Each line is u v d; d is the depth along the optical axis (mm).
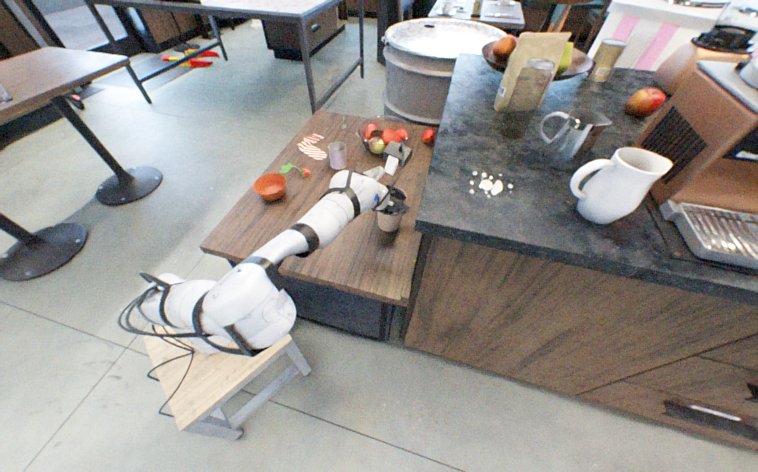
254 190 1024
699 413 843
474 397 1123
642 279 487
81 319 1330
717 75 487
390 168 746
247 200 1076
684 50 853
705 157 476
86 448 1014
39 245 1531
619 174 460
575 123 574
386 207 784
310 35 3376
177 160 2158
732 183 484
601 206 496
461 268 660
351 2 4792
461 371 1185
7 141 2325
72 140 2337
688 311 553
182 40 3967
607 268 491
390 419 1074
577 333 724
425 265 701
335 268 875
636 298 568
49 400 1112
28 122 2528
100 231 1688
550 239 507
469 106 842
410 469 979
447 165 650
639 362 742
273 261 391
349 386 1147
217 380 801
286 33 3314
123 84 3067
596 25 3282
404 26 1572
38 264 1504
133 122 2533
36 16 2585
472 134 739
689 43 849
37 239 1525
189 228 1705
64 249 1571
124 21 3427
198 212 1794
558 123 777
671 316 578
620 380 847
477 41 1430
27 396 1121
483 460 995
